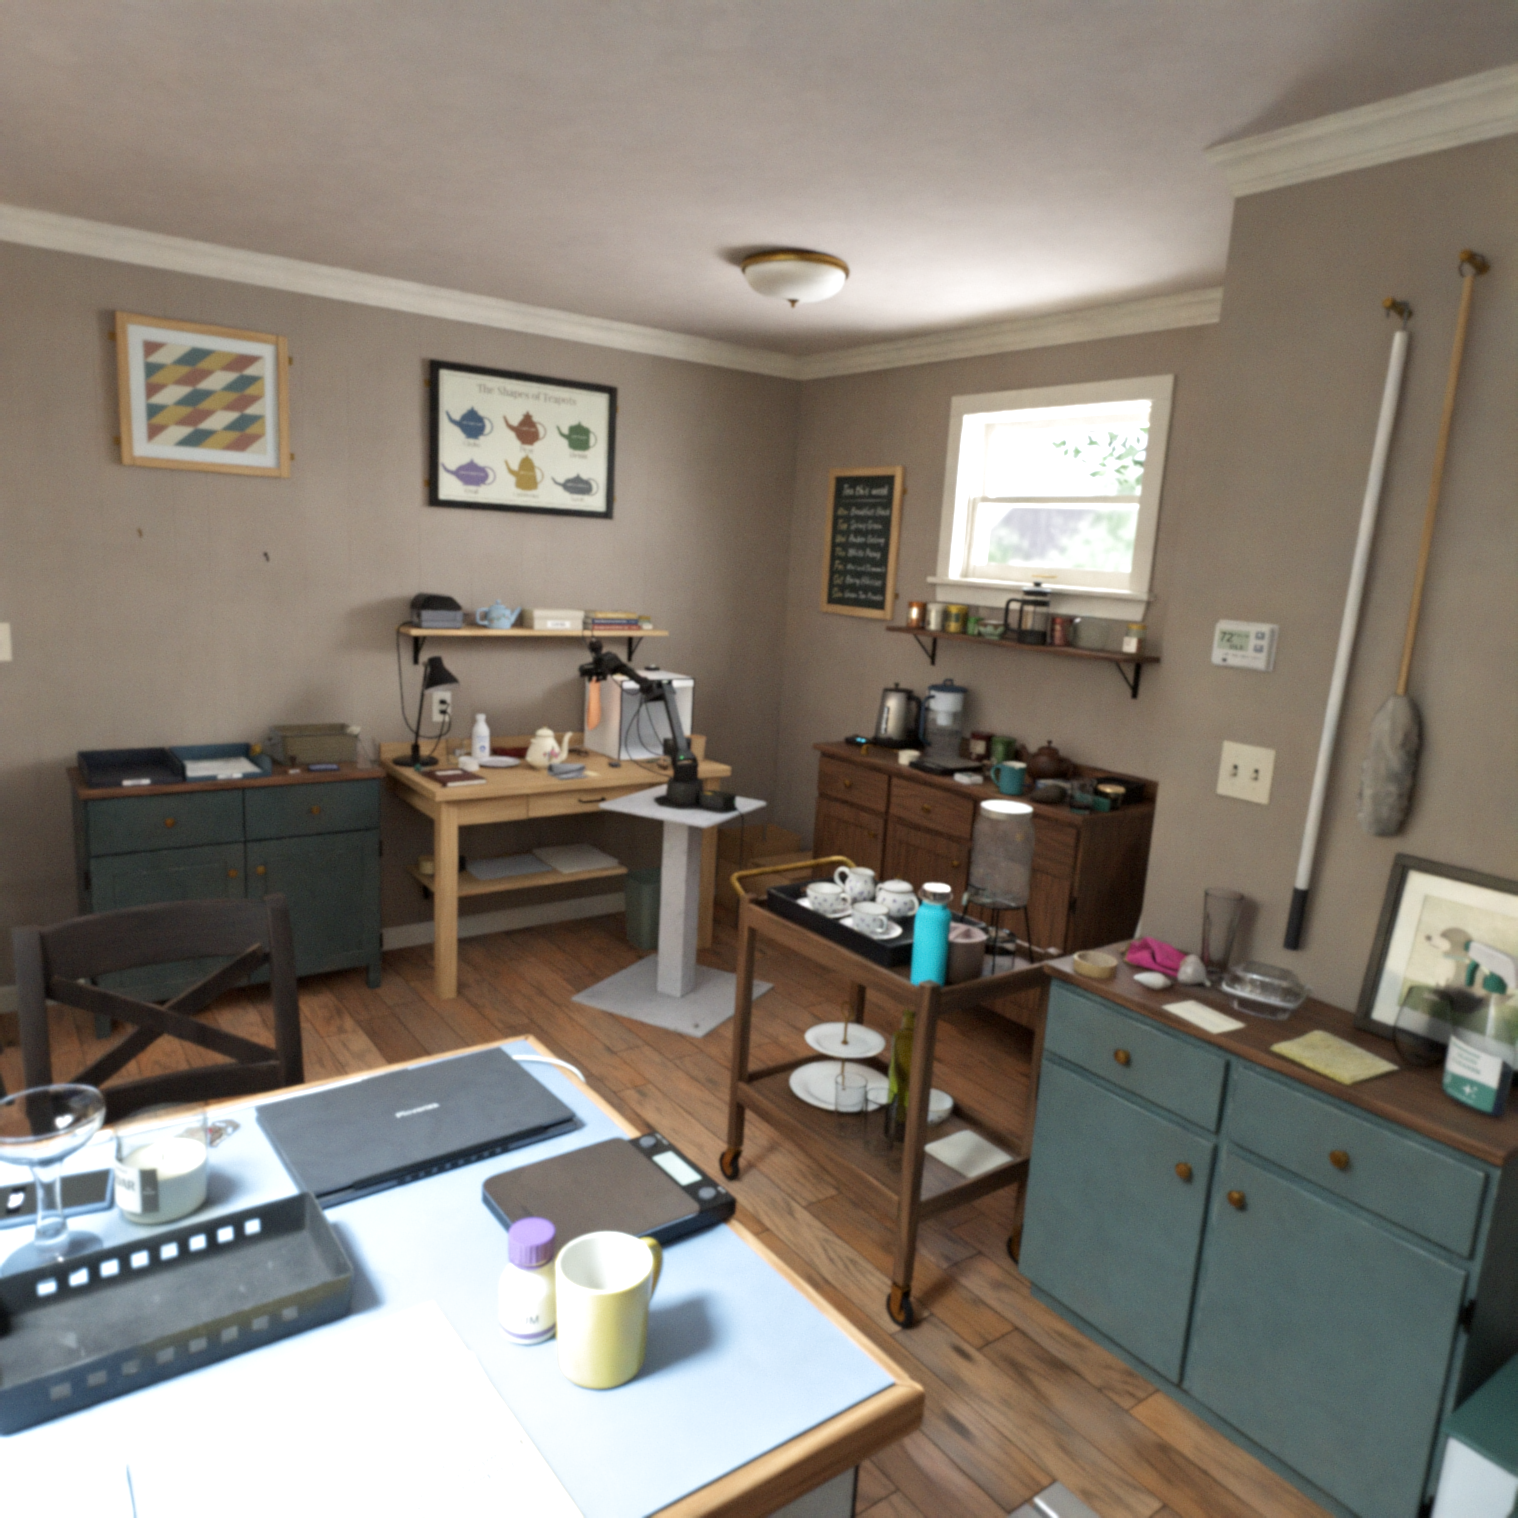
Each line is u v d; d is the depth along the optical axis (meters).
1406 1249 1.757
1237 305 2.243
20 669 3.429
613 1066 3.448
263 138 2.483
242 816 3.526
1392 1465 1.797
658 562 4.691
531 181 2.672
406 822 4.252
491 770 4.050
